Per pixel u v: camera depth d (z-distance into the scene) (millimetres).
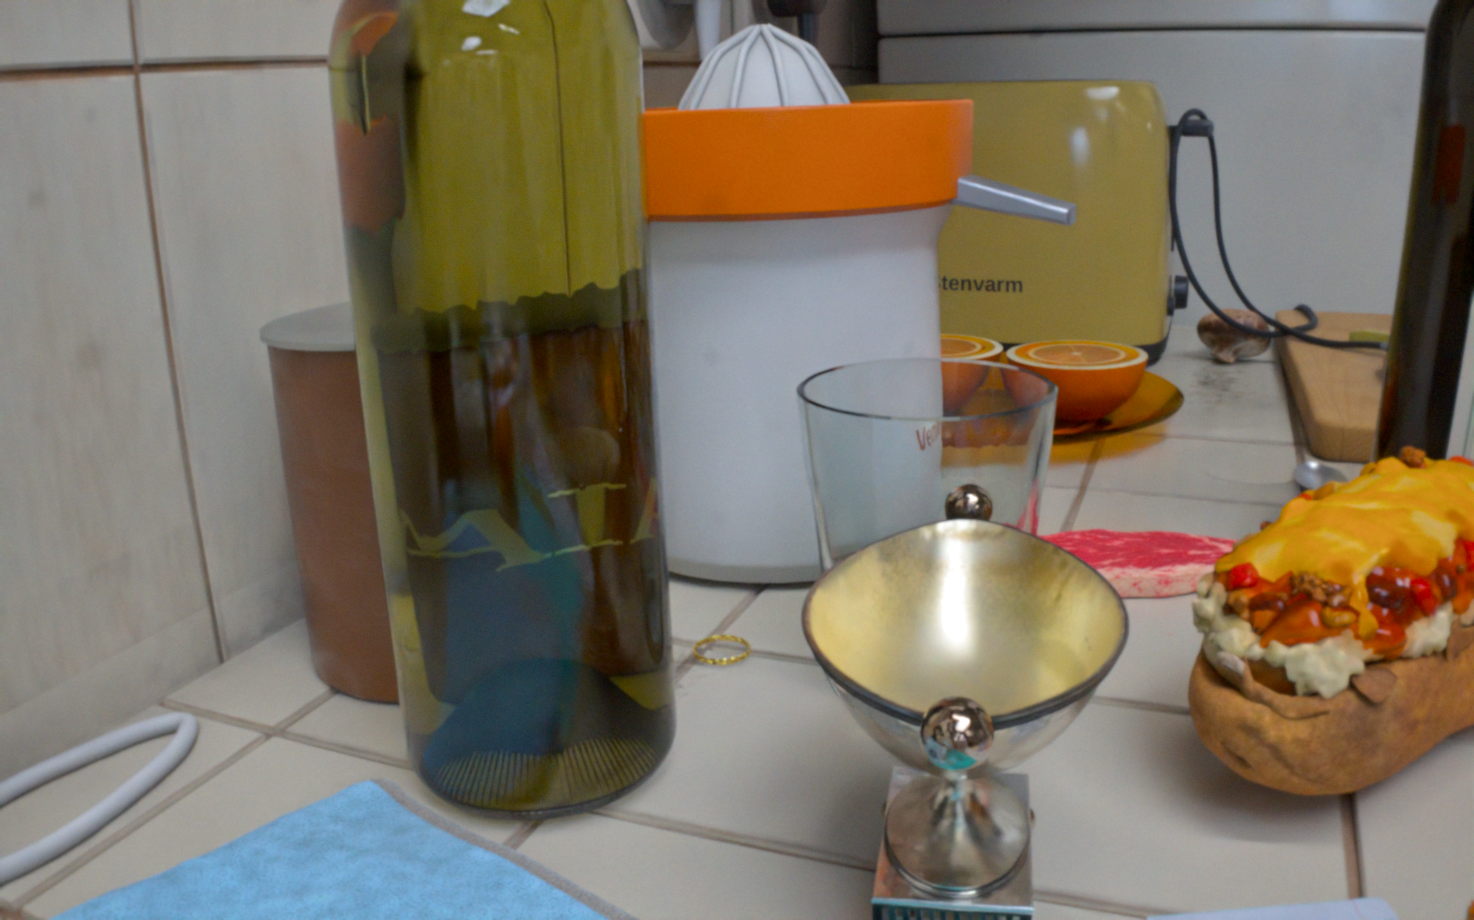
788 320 419
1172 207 749
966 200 432
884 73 969
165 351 377
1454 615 277
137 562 371
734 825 304
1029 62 922
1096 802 305
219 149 391
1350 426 558
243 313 408
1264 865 273
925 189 415
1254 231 890
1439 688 274
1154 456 589
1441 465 301
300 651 411
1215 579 297
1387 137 834
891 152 402
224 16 386
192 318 387
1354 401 595
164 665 383
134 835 302
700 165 396
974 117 751
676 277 425
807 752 338
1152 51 885
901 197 408
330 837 287
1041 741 223
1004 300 771
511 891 268
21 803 315
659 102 693
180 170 376
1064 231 746
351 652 367
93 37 338
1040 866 281
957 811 258
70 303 341
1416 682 269
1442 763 307
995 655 281
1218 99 875
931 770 226
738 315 419
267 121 411
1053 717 217
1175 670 372
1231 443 604
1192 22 868
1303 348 719
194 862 276
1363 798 295
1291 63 848
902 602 288
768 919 267
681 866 288
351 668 369
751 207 397
